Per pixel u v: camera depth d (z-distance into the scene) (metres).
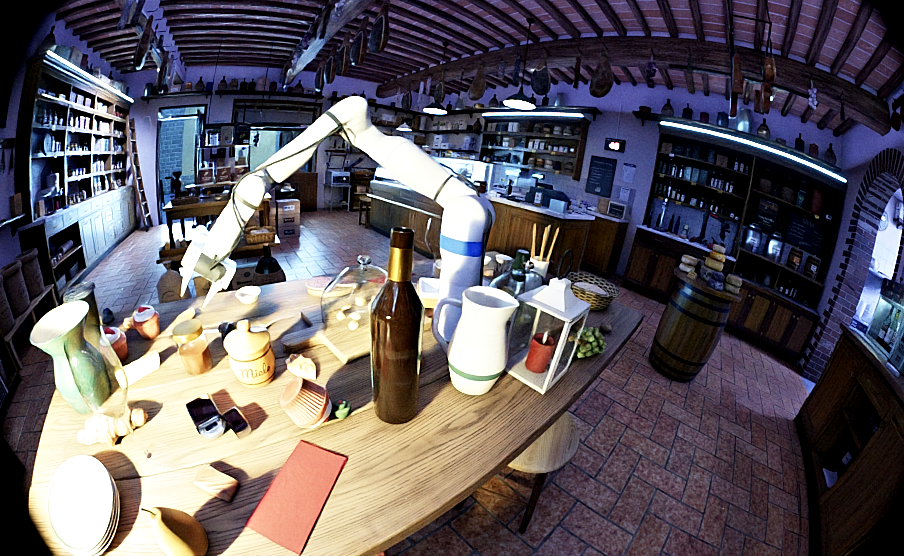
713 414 1.373
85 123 1.076
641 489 0.941
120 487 0.121
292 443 0.330
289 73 3.787
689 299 1.625
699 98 2.740
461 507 0.872
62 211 0.855
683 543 0.624
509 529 0.806
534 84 2.954
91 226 1.522
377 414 0.412
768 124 2.075
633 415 1.423
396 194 3.859
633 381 1.740
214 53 2.676
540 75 2.868
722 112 2.433
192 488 0.197
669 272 3.158
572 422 0.824
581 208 4.090
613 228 3.672
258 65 3.682
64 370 0.131
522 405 0.491
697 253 2.843
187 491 0.189
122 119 2.017
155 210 3.442
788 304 1.968
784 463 0.810
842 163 1.269
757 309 2.302
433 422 0.430
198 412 0.293
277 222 3.587
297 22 2.401
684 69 1.942
